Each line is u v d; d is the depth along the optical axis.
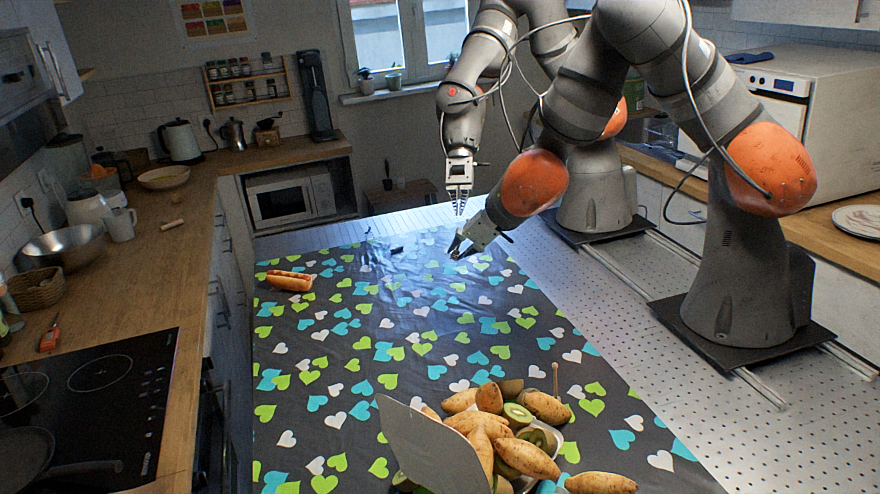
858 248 1.680
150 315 1.694
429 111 3.695
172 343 1.540
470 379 1.275
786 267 1.221
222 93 3.264
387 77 3.390
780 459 1.007
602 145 1.805
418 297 1.611
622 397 1.181
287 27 3.249
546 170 1.204
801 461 0.999
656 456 1.037
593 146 1.806
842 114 1.820
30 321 1.725
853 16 1.770
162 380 1.396
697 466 1.009
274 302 1.657
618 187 1.807
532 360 1.316
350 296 1.650
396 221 2.115
